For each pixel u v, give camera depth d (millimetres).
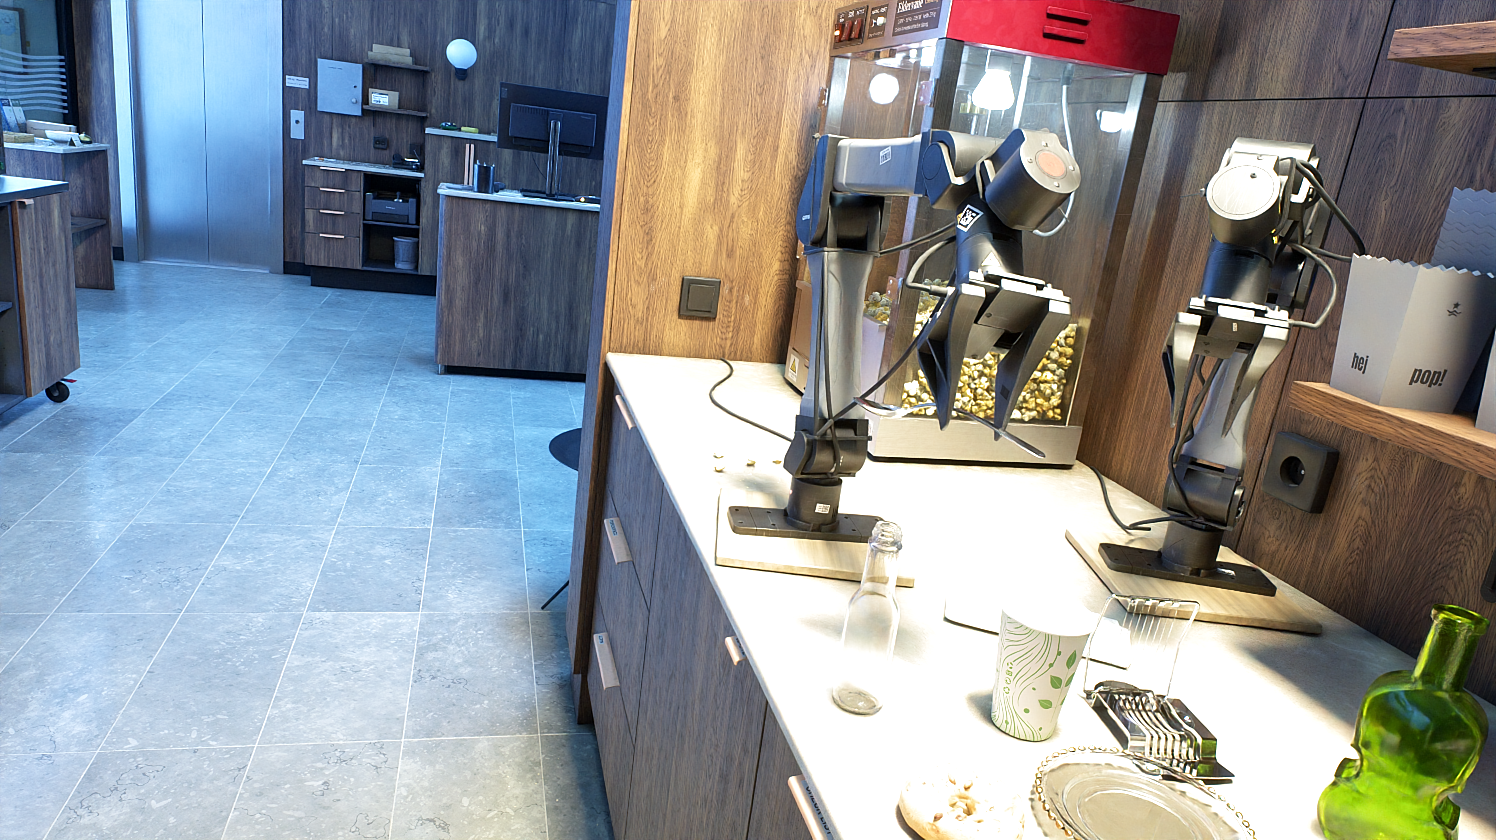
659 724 1433
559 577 3061
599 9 7421
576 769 2160
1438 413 841
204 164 7173
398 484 3637
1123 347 1596
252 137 7196
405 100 7283
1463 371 832
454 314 5108
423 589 2874
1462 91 1061
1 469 3320
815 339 1133
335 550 3047
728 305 2096
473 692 2396
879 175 998
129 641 2423
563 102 5116
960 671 926
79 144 5587
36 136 5700
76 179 5937
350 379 4902
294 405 4388
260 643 2488
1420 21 1113
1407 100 1124
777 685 861
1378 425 824
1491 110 1029
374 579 2895
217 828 1856
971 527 1309
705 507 1257
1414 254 1106
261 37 7020
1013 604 851
